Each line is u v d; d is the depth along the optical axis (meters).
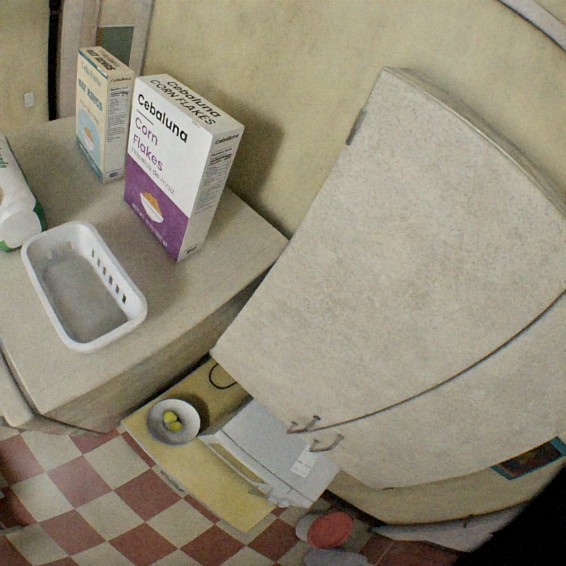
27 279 0.462
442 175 0.225
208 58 0.858
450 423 0.207
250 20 0.712
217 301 0.533
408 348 0.276
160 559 0.507
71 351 0.384
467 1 0.324
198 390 0.959
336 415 0.394
